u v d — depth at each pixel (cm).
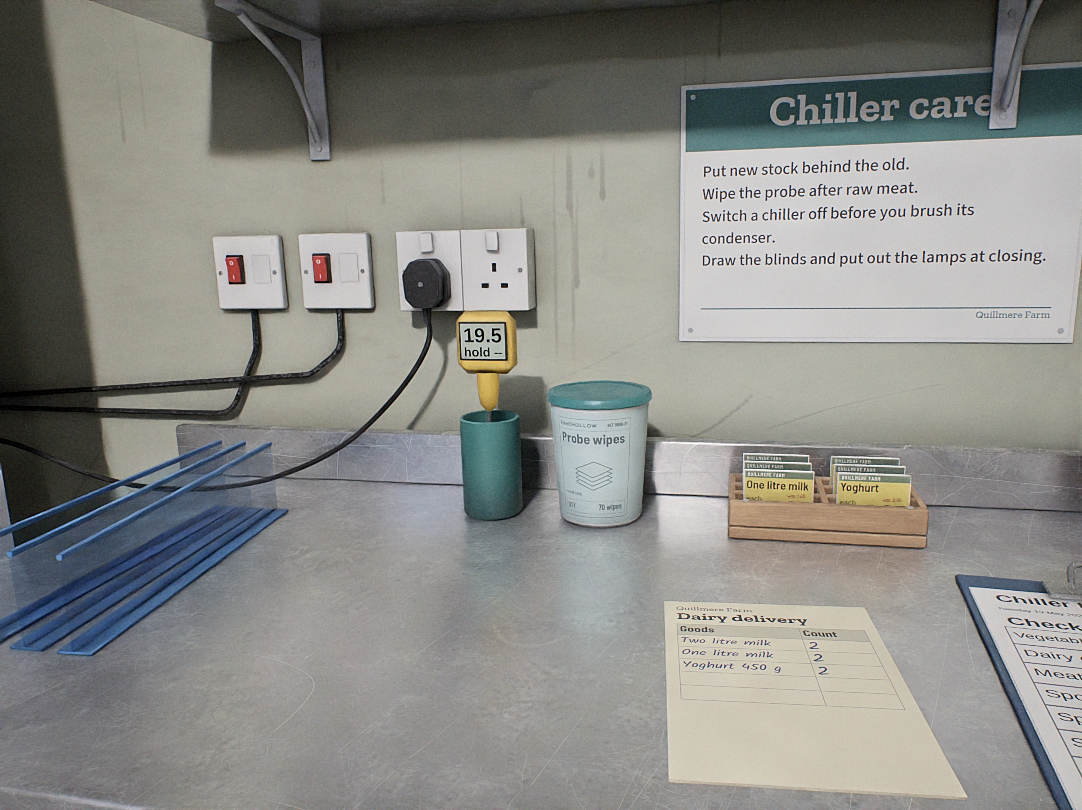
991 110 78.3
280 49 84.4
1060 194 78.7
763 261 85.7
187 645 59.4
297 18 83.4
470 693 52.4
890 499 74.2
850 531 74.1
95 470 109.4
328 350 98.6
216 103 95.1
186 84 95.4
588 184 88.2
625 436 77.5
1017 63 74.8
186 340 102.4
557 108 87.2
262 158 95.4
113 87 97.5
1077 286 80.1
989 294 81.8
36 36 98.2
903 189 81.5
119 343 104.6
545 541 77.0
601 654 56.7
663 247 87.9
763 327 87.1
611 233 88.7
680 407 91.1
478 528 80.7
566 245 90.0
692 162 85.2
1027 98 77.7
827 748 45.7
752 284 86.4
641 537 77.3
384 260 94.8
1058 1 75.8
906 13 78.6
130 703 52.3
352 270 94.5
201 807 42.7
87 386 106.9
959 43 78.2
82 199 101.4
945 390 84.9
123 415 106.7
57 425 109.2
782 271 85.5
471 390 95.8
